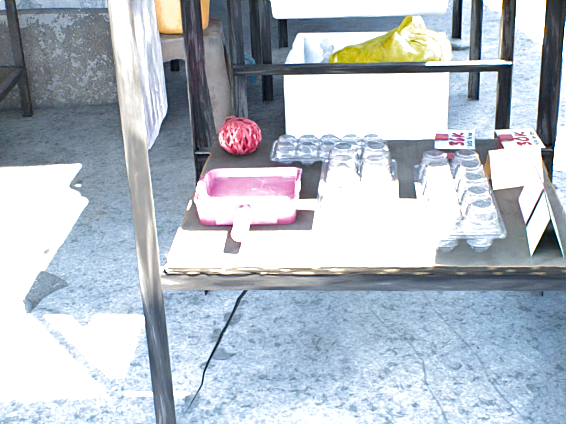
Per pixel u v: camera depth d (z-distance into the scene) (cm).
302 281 130.5
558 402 149.8
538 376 156.3
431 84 244.3
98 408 153.1
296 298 182.1
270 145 170.7
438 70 218.8
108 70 286.4
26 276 186.9
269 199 148.6
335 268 129.2
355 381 157.0
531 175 143.0
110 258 200.0
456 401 151.1
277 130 265.8
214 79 260.7
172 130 269.2
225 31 367.0
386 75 244.6
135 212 127.7
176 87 305.2
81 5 280.0
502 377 156.4
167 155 251.9
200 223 142.7
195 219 144.0
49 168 246.9
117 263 197.9
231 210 140.0
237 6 216.5
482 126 262.3
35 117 284.0
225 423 148.3
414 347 165.4
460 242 133.8
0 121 282.0
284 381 157.8
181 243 136.9
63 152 256.9
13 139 267.6
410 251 131.9
